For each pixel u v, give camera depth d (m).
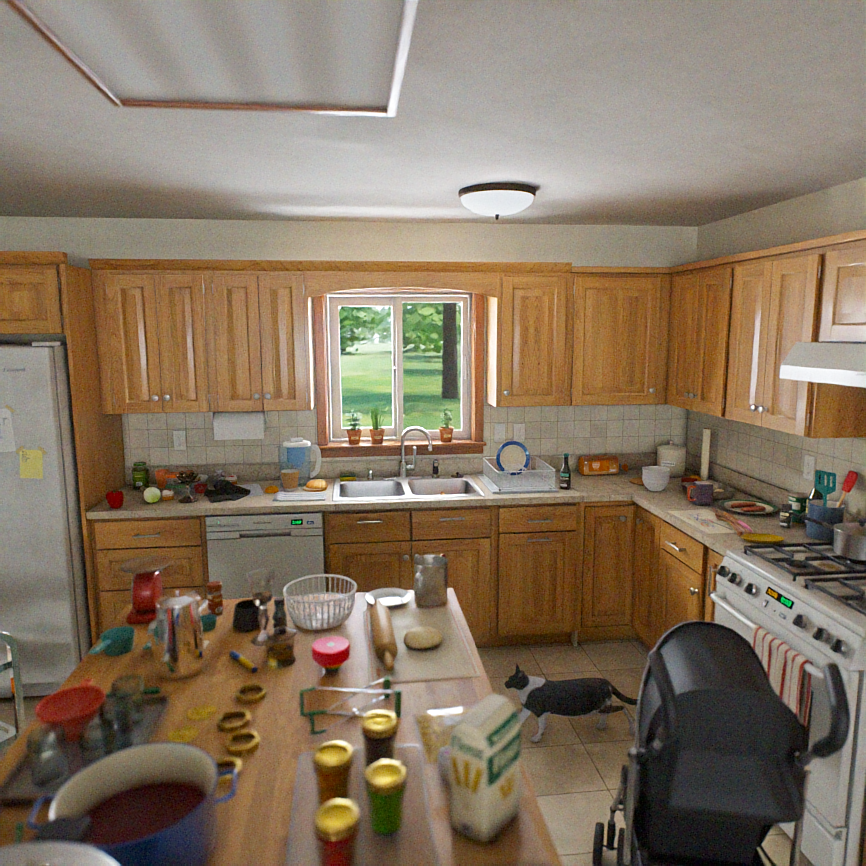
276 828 1.231
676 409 4.339
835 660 2.087
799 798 1.594
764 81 1.725
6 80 1.698
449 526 3.650
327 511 3.578
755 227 3.596
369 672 1.785
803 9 1.336
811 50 1.534
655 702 1.703
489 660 3.731
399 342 4.172
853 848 2.132
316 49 1.290
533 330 3.831
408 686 1.719
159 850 1.055
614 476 4.153
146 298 3.556
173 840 1.069
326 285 3.676
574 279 3.831
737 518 3.225
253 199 3.257
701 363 3.557
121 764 1.256
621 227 4.130
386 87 1.494
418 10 1.334
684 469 4.135
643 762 1.724
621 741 2.994
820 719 2.171
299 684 1.730
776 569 2.573
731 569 2.694
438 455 4.197
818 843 2.194
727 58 1.577
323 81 1.456
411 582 3.681
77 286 3.341
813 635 2.152
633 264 4.173
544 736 3.033
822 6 1.324
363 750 1.458
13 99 1.838
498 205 2.981
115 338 3.568
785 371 2.640
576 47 1.512
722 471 3.930
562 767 2.818
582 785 2.706
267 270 3.626
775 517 3.240
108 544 3.447
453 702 1.644
